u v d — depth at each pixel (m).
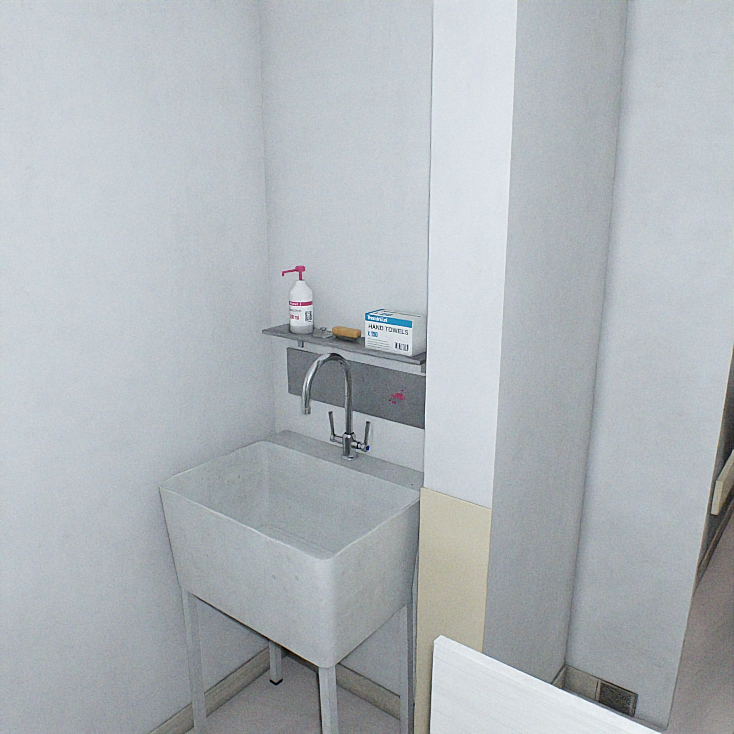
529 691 1.069
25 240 1.563
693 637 2.705
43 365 1.653
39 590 1.744
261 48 2.019
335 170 1.952
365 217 1.925
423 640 1.876
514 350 1.590
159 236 1.859
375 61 1.785
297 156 2.029
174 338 1.961
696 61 1.742
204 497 2.076
